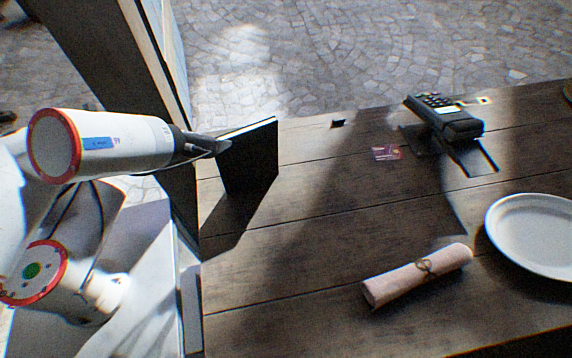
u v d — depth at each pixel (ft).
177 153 1.413
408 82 7.479
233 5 9.578
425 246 2.217
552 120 2.943
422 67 7.823
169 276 2.313
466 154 2.263
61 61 7.937
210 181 2.535
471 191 2.484
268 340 1.872
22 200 1.029
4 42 8.412
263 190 2.486
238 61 7.949
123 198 2.188
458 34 8.676
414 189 2.494
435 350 1.843
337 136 2.820
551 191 2.485
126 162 1.103
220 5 9.574
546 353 4.211
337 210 2.383
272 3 9.648
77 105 7.005
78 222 1.862
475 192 2.478
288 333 1.894
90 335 2.085
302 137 2.812
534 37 8.593
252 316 1.949
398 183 2.527
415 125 2.875
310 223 2.319
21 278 1.638
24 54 8.100
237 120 6.736
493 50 8.245
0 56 8.054
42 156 0.971
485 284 2.064
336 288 2.048
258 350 1.842
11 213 0.996
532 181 2.540
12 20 9.059
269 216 2.352
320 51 8.199
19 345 2.051
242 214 2.362
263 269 2.120
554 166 2.629
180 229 3.086
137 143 1.127
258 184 2.519
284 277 2.089
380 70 7.757
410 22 9.037
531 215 2.329
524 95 3.145
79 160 0.921
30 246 1.741
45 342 2.061
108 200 2.036
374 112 2.999
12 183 1.021
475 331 1.902
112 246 2.447
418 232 2.279
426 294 2.027
